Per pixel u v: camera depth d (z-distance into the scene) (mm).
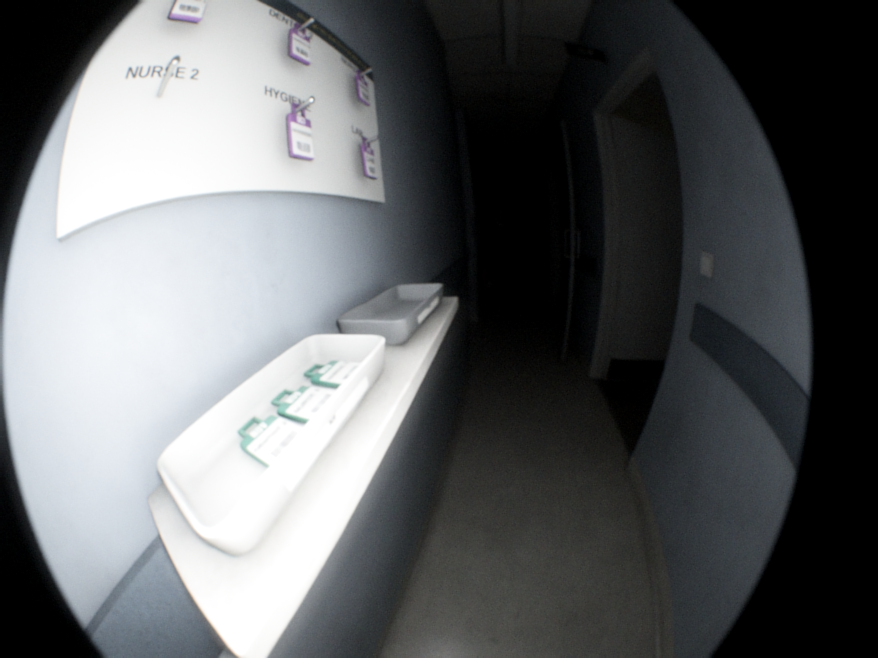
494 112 2225
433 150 816
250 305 200
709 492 241
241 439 150
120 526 52
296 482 110
